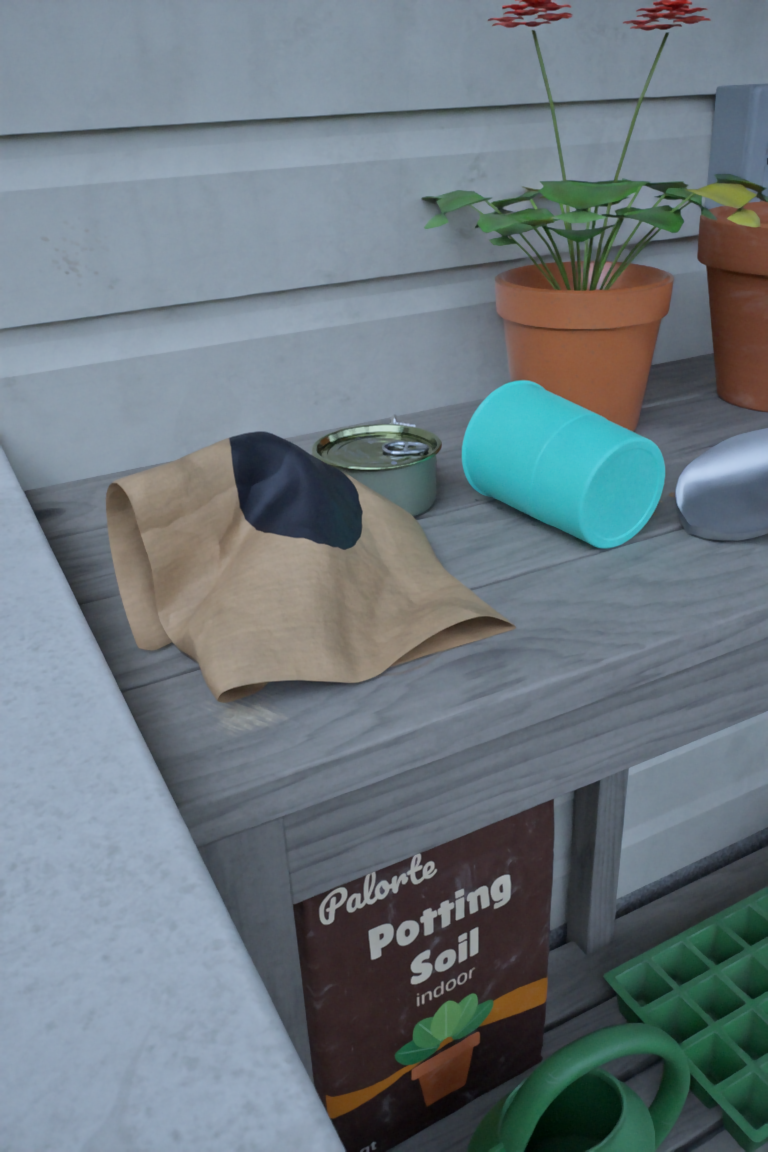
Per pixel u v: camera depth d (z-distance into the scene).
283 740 0.394
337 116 0.677
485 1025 0.926
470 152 0.725
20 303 0.620
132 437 0.689
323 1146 0.191
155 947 0.237
